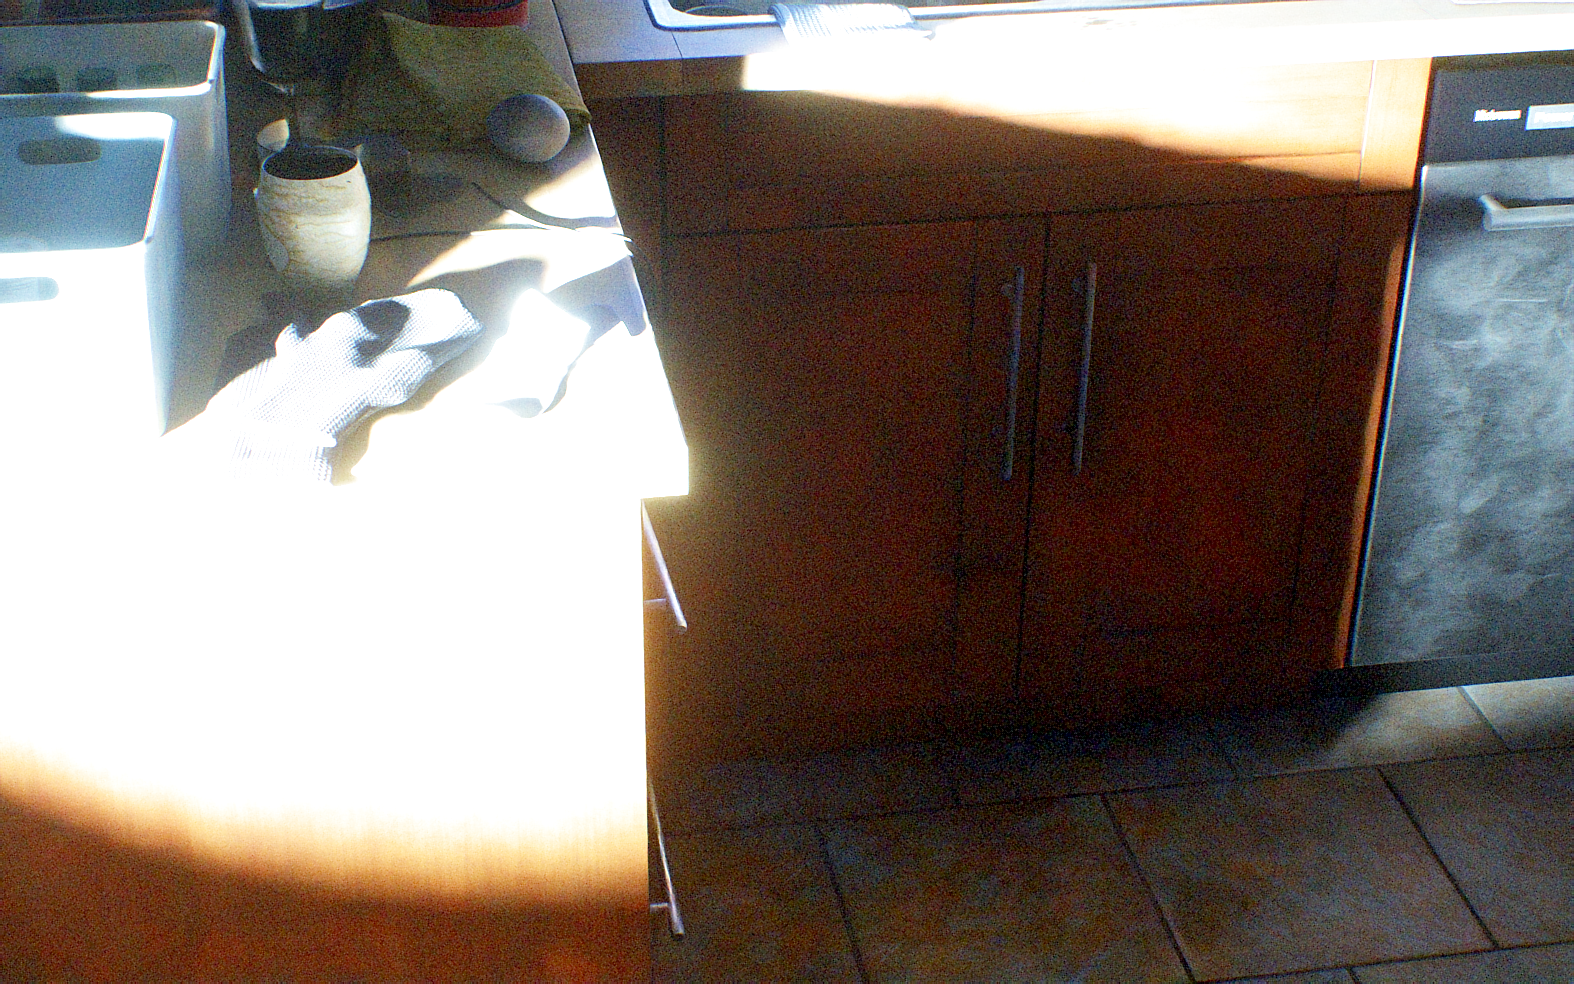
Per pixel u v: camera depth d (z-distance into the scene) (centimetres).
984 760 290.1
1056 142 249.1
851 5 245.1
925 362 258.9
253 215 199.0
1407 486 277.8
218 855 176.3
